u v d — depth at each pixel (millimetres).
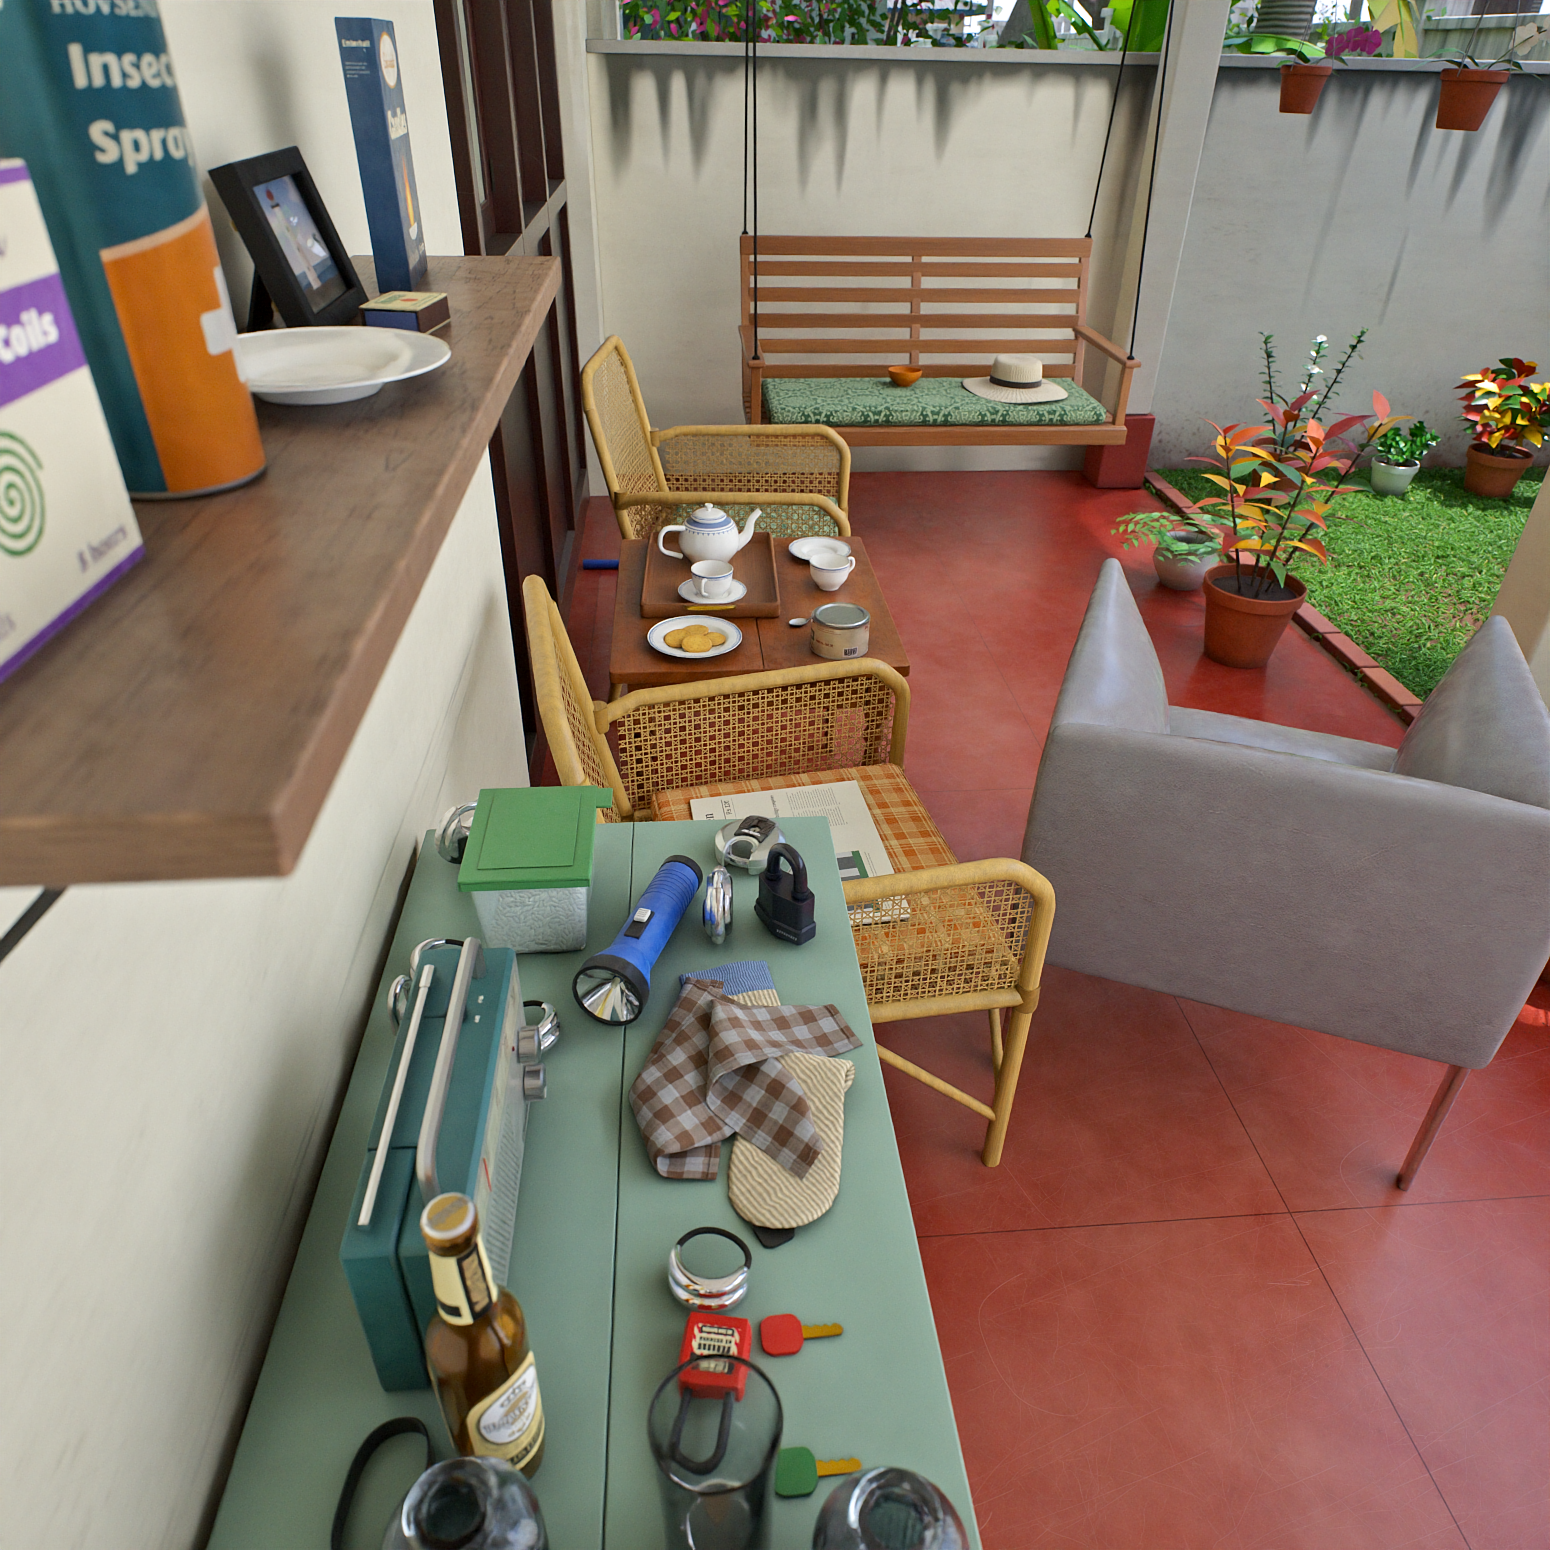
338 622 355
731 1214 767
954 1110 1898
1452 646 3415
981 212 4265
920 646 3383
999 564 3941
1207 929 1630
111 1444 521
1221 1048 2029
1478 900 1465
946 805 2669
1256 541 3096
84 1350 500
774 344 4078
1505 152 4310
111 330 408
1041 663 3304
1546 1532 1368
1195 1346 1557
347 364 614
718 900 957
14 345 324
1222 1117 1896
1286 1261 1671
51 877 272
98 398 421
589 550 3976
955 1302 1605
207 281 424
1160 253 4185
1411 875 1479
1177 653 3377
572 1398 661
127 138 384
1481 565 3977
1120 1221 1723
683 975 958
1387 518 4377
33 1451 460
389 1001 823
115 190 388
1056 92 4068
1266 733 2011
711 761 2813
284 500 448
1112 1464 1425
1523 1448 1451
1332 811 1478
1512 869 1431
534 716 2644
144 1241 557
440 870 1080
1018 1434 1453
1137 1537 1355
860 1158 808
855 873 1704
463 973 707
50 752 288
